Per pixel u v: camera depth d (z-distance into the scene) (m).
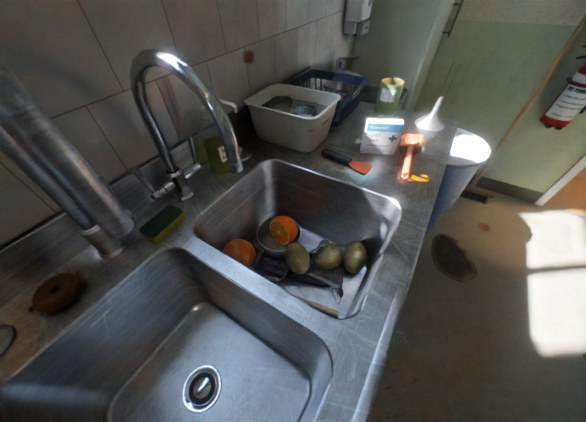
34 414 0.385
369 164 0.687
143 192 0.578
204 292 0.647
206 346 0.611
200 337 0.626
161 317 0.585
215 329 0.638
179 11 0.498
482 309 1.254
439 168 0.662
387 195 0.596
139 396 0.545
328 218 0.758
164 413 0.522
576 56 1.238
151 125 0.473
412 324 1.216
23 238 0.418
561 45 1.242
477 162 0.985
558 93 1.354
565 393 1.007
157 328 0.587
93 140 0.457
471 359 1.103
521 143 1.584
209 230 0.622
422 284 1.361
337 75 0.947
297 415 0.512
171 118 0.574
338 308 0.665
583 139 1.416
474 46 1.418
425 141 0.760
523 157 1.626
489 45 1.382
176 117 0.585
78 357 0.438
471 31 1.386
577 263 1.415
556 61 1.234
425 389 1.033
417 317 1.239
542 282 1.343
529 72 1.364
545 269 1.397
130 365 0.554
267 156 0.734
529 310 1.242
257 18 0.679
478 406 0.989
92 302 0.432
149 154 0.562
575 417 0.955
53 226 0.449
